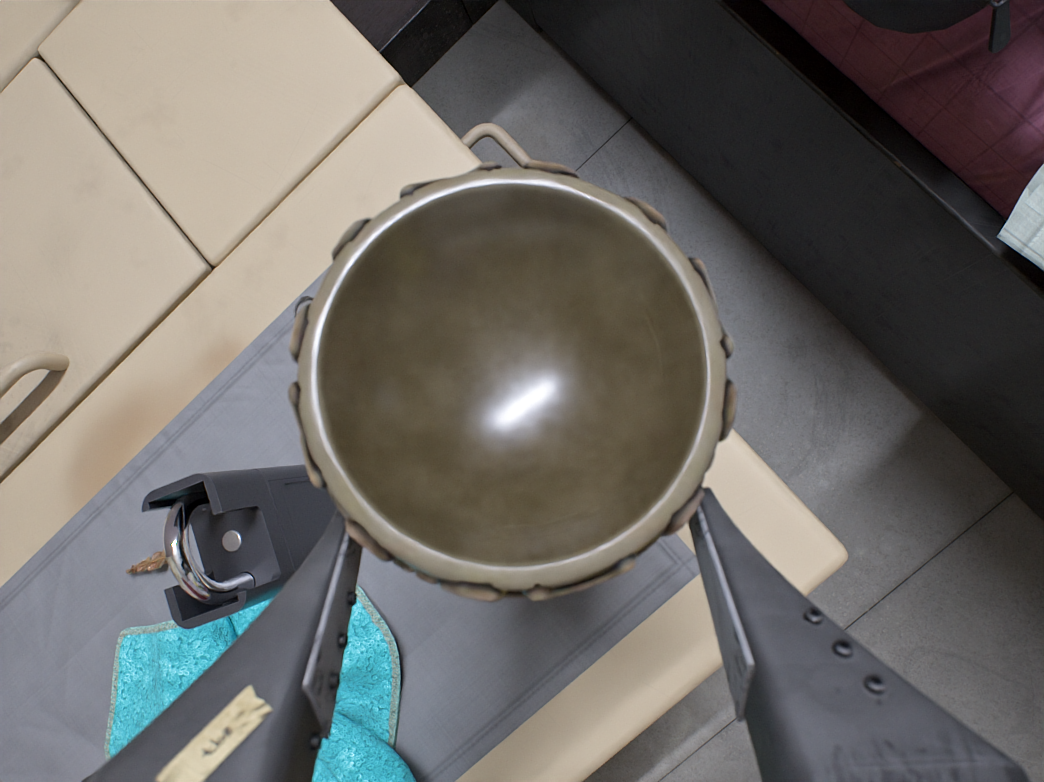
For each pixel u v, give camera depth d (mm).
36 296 392
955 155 447
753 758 822
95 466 376
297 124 366
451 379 158
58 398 385
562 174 149
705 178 813
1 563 384
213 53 379
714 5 505
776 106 543
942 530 799
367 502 136
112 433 375
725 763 828
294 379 356
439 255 154
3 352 394
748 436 846
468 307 159
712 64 579
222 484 258
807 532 305
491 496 149
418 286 154
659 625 314
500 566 134
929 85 417
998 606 783
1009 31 323
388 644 322
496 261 157
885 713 116
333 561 155
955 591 792
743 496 311
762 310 853
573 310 158
